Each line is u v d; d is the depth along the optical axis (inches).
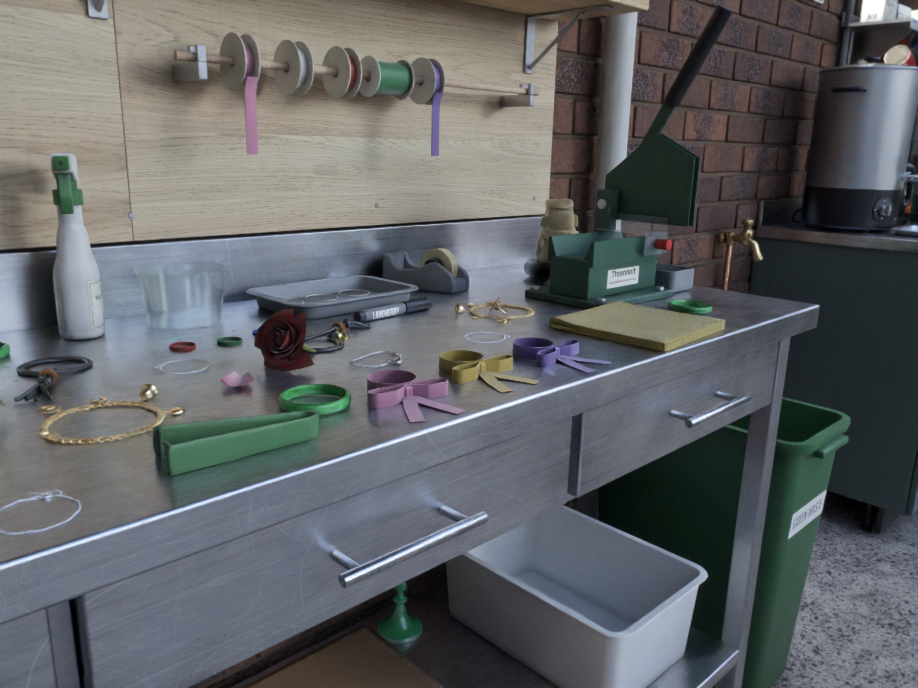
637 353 36.55
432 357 34.96
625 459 38.23
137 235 40.96
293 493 22.57
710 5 77.90
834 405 91.72
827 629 73.49
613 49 64.28
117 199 39.86
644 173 51.11
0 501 20.16
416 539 28.51
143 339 36.84
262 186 45.56
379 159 51.23
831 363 91.16
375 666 52.21
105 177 39.22
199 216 43.18
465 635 56.25
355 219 50.84
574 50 64.36
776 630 62.17
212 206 43.61
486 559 61.46
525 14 57.84
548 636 50.59
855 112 87.34
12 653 18.91
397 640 54.97
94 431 25.13
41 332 37.68
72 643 20.75
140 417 26.50
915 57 105.04
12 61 35.32
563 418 31.65
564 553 62.52
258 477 21.99
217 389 29.70
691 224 49.91
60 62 36.72
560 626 49.50
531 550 64.96
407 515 27.90
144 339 36.85
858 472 90.96
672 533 64.64
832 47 100.48
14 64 35.40
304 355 32.26
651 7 70.71
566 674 50.12
